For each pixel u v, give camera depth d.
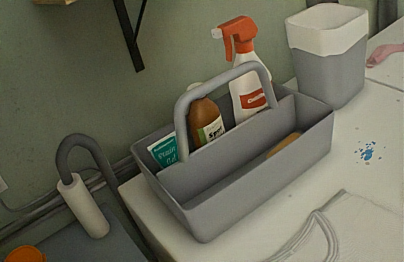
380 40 1.037
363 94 0.782
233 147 0.628
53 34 0.620
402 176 0.537
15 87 0.606
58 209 0.726
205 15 0.831
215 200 0.490
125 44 0.731
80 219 0.696
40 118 0.665
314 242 0.476
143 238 0.875
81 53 0.675
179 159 0.571
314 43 0.665
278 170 0.553
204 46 0.865
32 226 0.693
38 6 0.576
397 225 0.442
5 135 0.623
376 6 1.348
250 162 0.670
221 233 0.543
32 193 0.706
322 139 0.598
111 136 0.793
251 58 0.626
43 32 0.604
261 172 0.526
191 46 0.841
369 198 0.521
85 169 0.754
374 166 0.578
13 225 0.660
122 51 0.733
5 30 0.550
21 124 0.640
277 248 0.492
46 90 0.653
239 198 0.523
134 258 0.669
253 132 0.644
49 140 0.695
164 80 0.830
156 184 0.559
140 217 0.615
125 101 0.784
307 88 0.765
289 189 0.590
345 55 0.673
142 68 0.775
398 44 0.972
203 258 0.508
